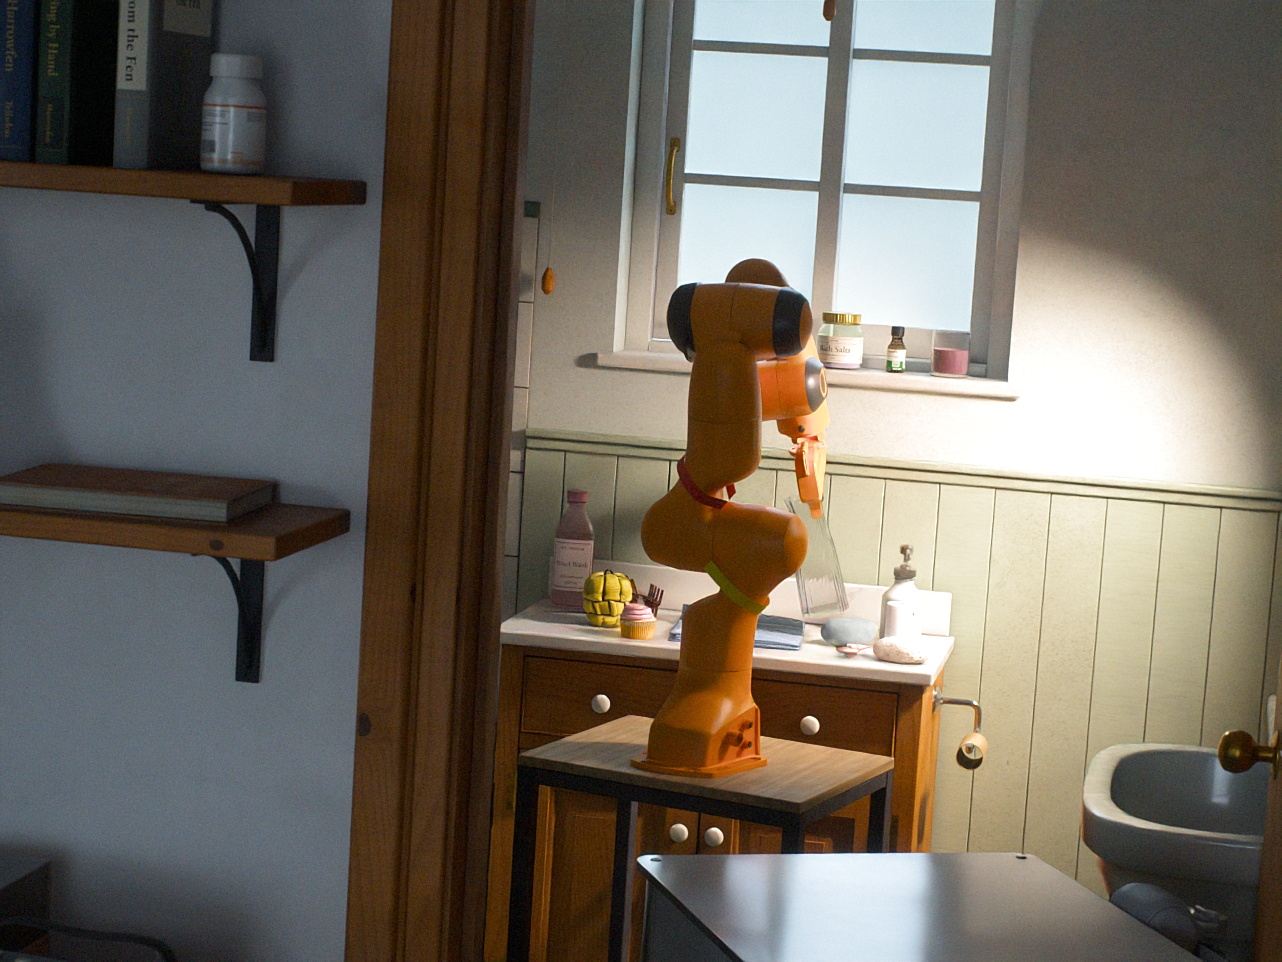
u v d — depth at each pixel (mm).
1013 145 4743
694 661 4061
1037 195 4655
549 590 4869
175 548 2248
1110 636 4695
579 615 4715
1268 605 4633
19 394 2478
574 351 4855
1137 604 4680
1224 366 4620
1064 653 4715
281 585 2444
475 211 2359
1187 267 4615
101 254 2447
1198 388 4633
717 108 4881
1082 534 4687
